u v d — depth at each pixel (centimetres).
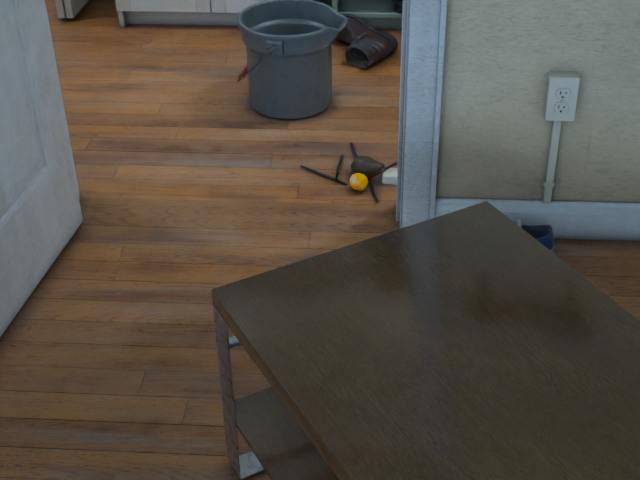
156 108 333.8
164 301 247.2
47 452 205.9
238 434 209.4
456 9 235.2
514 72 243.2
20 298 242.8
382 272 181.2
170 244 267.6
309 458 181.8
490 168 258.8
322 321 169.9
